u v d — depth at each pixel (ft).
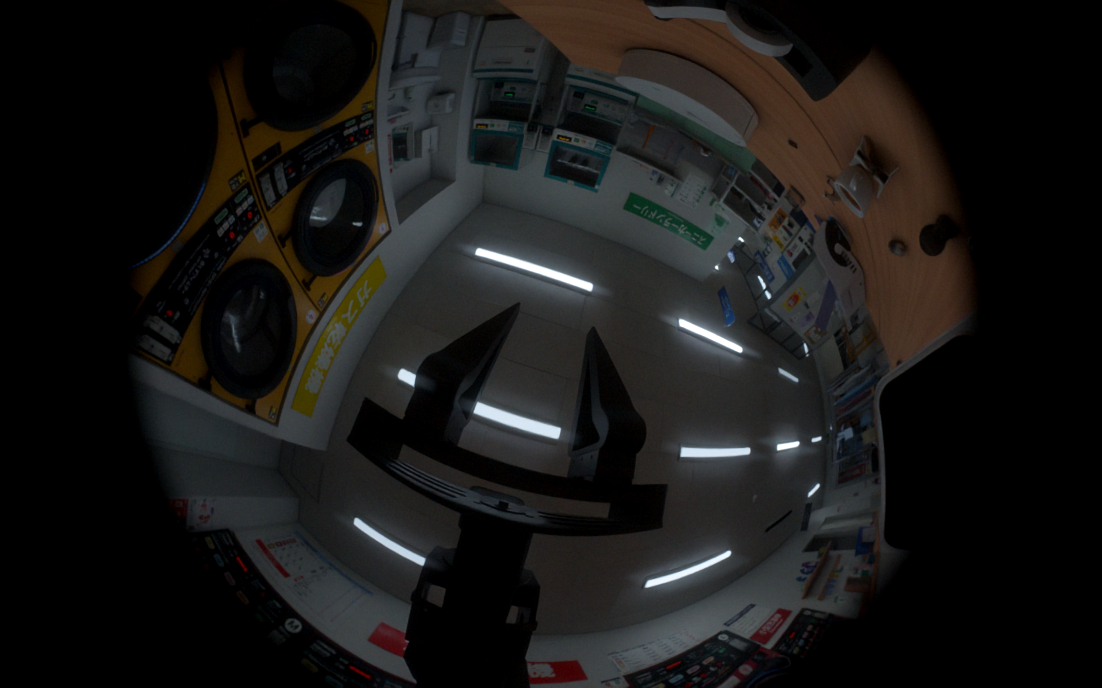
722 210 6.137
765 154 1.114
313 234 3.096
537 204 8.901
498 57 2.624
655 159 6.055
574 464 0.340
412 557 2.014
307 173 1.201
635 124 4.982
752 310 10.287
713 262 8.594
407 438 0.225
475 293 6.468
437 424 0.247
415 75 1.739
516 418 4.667
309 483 1.860
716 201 5.963
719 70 0.295
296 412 1.953
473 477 3.886
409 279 6.107
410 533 2.555
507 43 2.180
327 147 1.291
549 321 6.511
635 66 0.625
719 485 4.438
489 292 6.595
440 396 0.261
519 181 8.134
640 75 0.655
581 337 6.446
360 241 3.317
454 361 0.301
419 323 5.536
